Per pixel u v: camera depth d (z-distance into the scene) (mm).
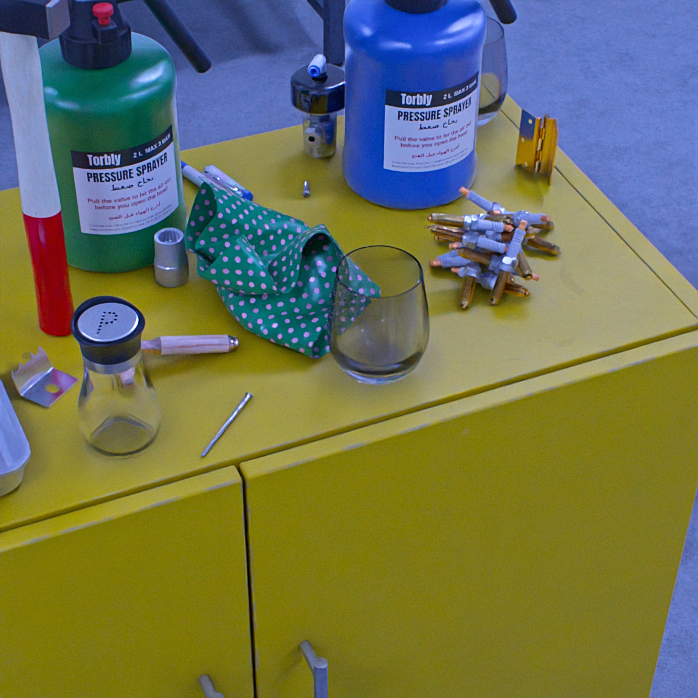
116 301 1120
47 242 1205
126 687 1248
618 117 3378
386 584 1305
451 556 1318
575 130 3335
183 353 1238
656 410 1307
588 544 1393
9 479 1113
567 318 1294
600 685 1563
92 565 1141
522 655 1465
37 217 1190
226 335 1251
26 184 1173
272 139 1505
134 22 3694
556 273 1342
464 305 1296
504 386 1232
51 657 1187
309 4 3771
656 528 1422
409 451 1208
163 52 1279
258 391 1220
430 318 1293
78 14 1215
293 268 1248
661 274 1342
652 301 1313
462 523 1295
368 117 1364
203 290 1320
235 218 1301
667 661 2228
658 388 1289
